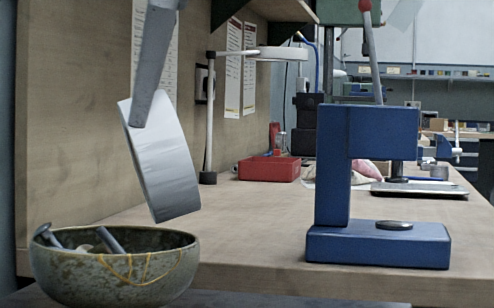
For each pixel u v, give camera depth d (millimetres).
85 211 1183
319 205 991
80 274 634
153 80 605
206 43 1906
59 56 1064
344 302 766
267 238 1123
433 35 7092
